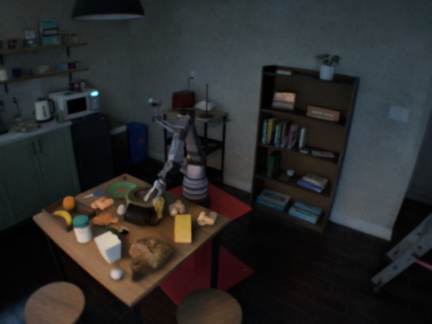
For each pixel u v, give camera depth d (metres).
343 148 2.161
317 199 2.731
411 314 1.617
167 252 1.153
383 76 2.035
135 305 1.029
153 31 3.270
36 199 2.428
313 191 2.463
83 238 1.214
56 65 2.701
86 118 2.817
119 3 0.909
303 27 2.282
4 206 2.163
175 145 1.334
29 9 2.366
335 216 2.676
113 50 3.390
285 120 2.668
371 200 2.419
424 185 2.921
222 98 3.029
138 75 3.667
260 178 2.921
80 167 2.846
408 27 1.792
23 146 2.206
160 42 3.265
